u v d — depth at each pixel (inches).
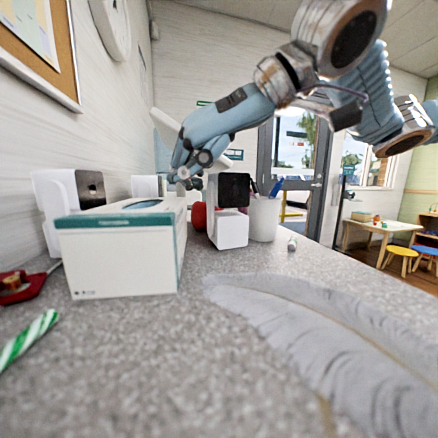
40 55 9.06
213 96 58.23
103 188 9.88
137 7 34.04
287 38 59.76
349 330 4.46
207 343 4.33
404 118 10.43
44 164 10.15
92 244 5.48
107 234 5.49
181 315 5.29
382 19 5.05
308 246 11.21
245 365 3.77
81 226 5.30
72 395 3.11
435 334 4.41
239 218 10.45
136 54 32.98
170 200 10.42
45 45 9.49
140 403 3.04
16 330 4.48
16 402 2.94
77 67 12.47
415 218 90.45
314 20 5.46
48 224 7.80
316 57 5.82
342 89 5.84
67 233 5.27
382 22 5.12
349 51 5.66
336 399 3.06
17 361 3.67
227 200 9.89
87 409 2.91
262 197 13.76
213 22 52.83
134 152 30.86
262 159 67.53
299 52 6.24
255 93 7.08
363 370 3.48
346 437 2.58
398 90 78.04
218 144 7.88
